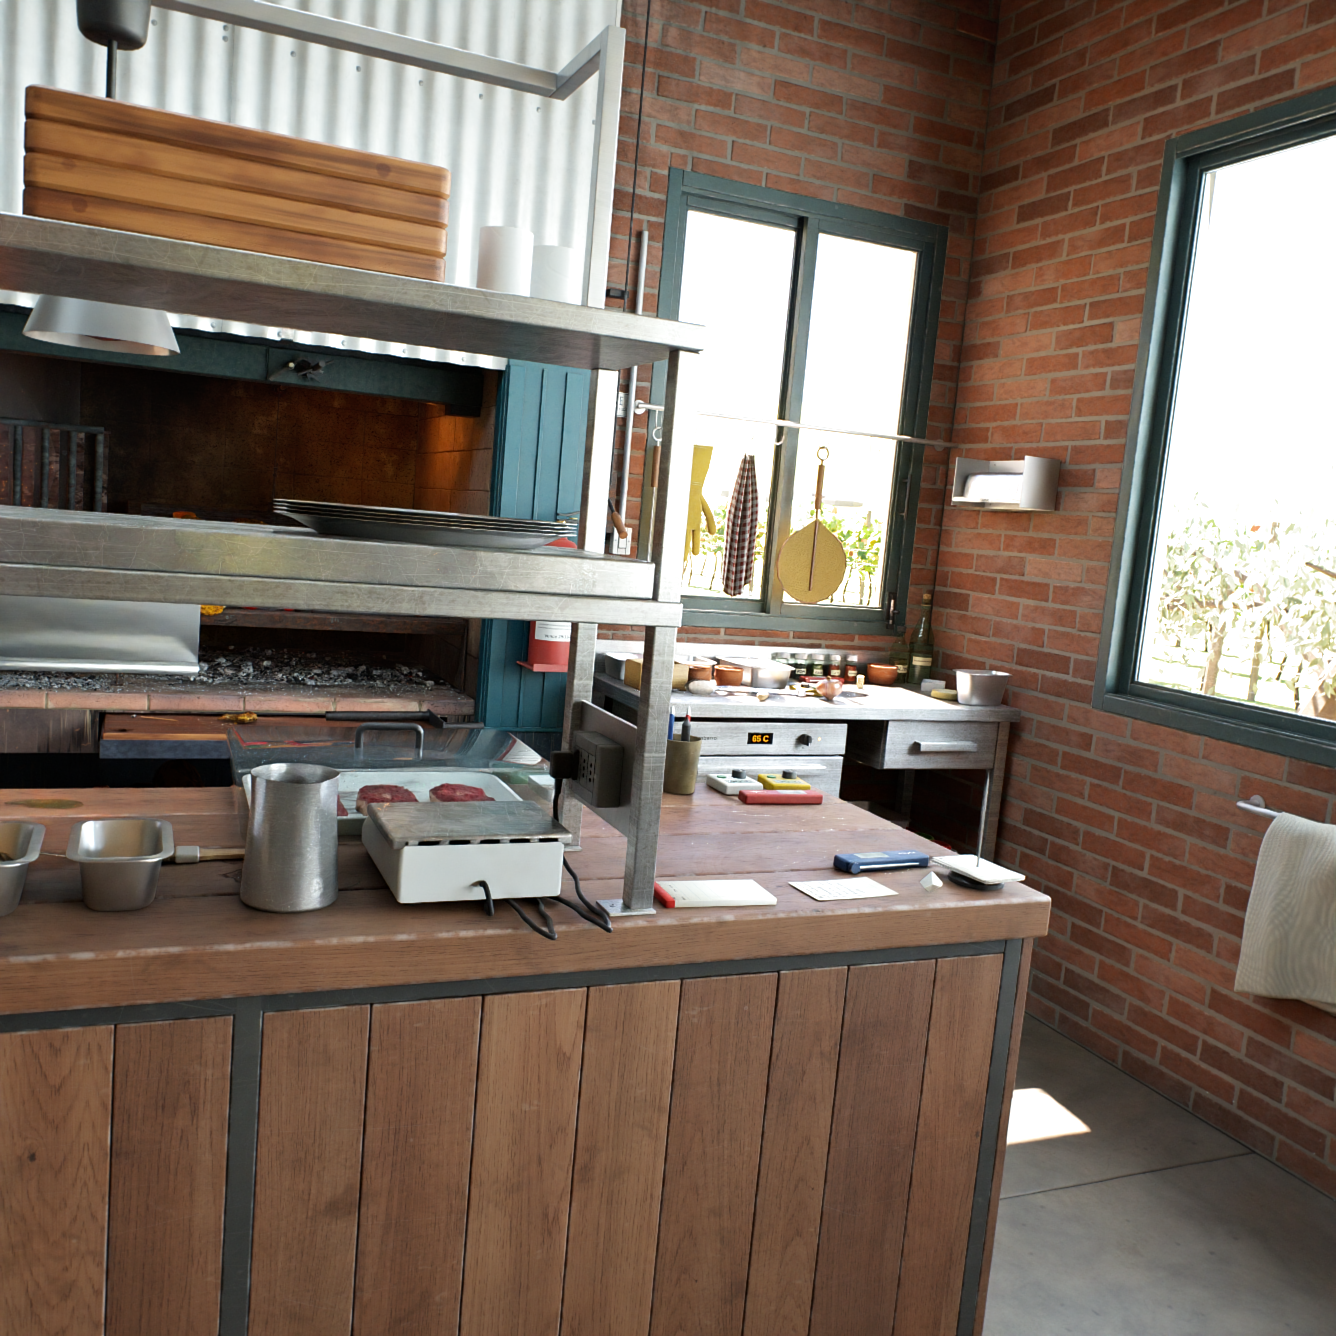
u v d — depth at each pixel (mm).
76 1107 1246
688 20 3502
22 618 1453
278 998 1312
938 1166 1720
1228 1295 2313
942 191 3917
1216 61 3101
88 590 1171
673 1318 1578
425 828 1427
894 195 3850
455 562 1319
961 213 3961
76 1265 1269
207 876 1463
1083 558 3481
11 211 2837
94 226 1140
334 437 4299
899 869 1765
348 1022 1347
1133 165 3352
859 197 3802
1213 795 3041
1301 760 2815
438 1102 1403
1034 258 3715
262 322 1472
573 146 3340
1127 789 3299
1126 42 3390
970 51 3885
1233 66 3052
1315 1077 2755
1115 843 3335
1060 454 3583
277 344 3362
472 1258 1450
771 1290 1634
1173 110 3225
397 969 1329
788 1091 1598
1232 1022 2967
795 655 3888
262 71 3015
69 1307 1272
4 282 1329
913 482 4034
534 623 3372
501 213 3298
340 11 3055
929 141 3875
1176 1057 3117
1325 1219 2619
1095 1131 2928
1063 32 3630
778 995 1569
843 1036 1620
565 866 1547
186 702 3231
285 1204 1348
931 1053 1685
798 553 3793
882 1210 1691
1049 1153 2800
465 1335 1461
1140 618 3348
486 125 3242
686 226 3647
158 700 3202
